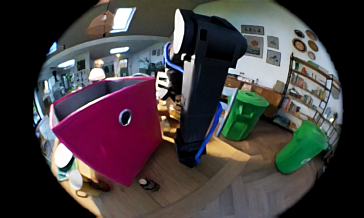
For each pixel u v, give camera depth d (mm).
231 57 99
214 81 121
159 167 259
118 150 148
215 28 68
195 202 146
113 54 5255
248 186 585
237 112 1056
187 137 196
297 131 588
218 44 82
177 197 162
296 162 444
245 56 1852
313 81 708
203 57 90
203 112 156
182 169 261
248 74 2033
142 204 117
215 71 111
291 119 1480
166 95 360
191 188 195
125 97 154
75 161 145
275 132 1399
